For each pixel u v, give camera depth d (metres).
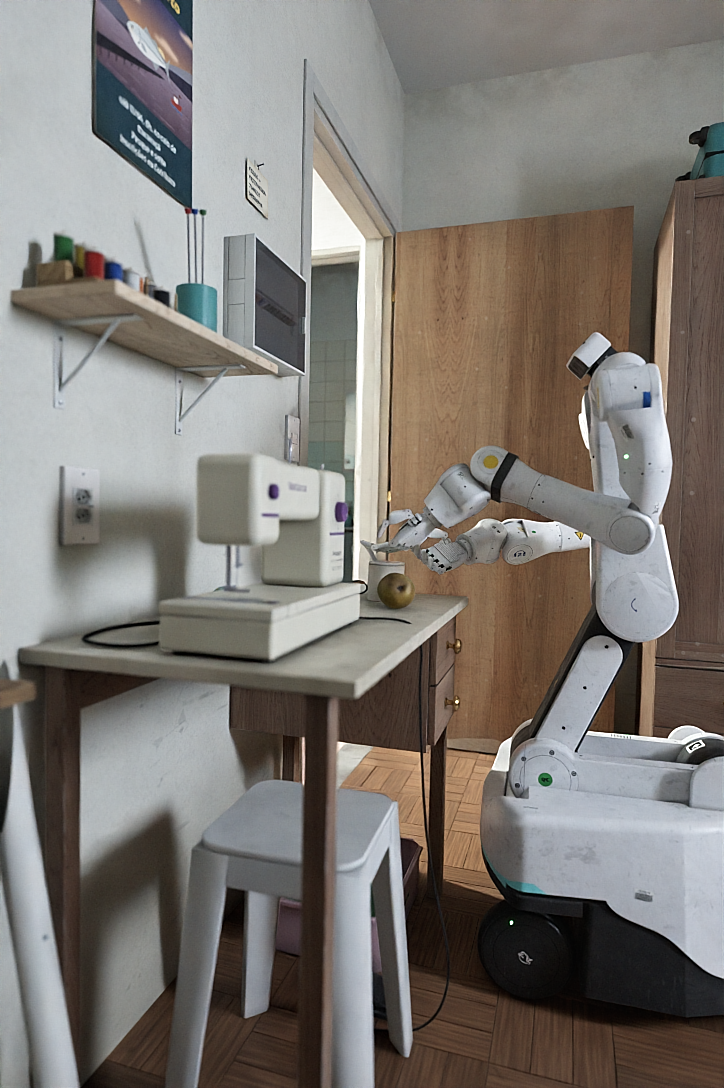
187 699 1.368
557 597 2.575
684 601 2.114
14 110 0.901
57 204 0.981
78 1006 0.990
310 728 0.829
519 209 2.738
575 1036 1.226
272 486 0.910
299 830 1.027
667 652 2.127
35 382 0.953
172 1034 0.987
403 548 1.472
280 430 1.760
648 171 2.588
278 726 1.503
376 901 1.178
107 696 1.045
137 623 1.131
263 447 1.666
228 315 1.447
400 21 2.442
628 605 1.373
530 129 2.713
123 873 1.185
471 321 2.634
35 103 0.935
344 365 4.993
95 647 0.949
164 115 1.212
